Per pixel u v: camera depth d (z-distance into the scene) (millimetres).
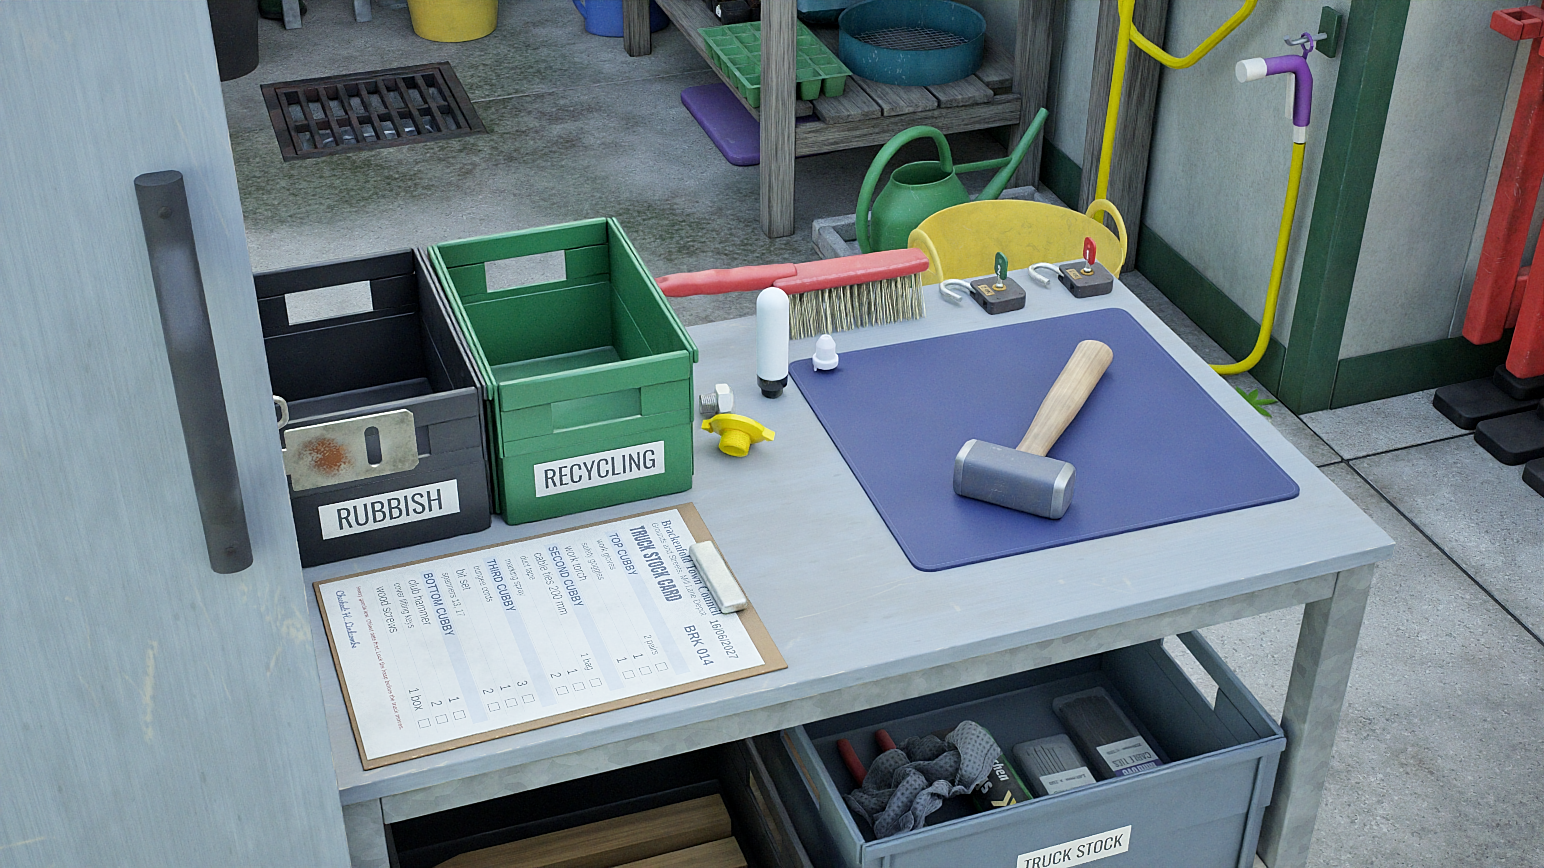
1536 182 2941
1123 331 1804
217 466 1043
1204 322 3424
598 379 1487
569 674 1380
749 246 3706
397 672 1381
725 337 1799
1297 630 2713
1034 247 3363
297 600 1163
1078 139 3772
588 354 1762
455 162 4025
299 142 4112
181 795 1213
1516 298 3070
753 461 1622
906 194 3456
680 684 1372
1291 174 3017
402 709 1347
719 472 1607
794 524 1545
